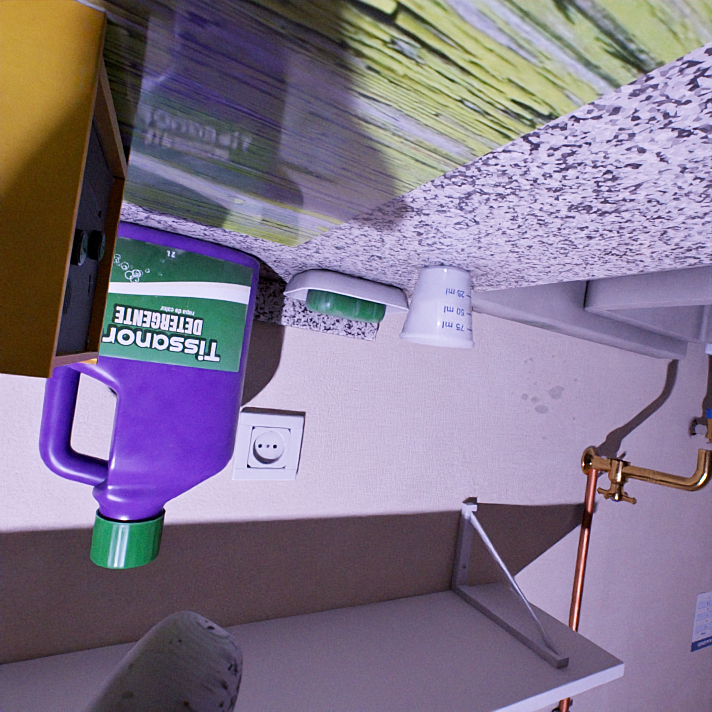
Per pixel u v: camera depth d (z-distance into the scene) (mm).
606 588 902
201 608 501
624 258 266
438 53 119
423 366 641
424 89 135
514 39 111
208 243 362
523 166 175
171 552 482
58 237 118
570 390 812
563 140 153
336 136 170
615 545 911
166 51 133
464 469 691
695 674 1112
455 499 684
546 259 289
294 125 166
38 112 115
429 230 266
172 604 485
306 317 527
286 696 419
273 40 123
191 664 68
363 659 489
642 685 989
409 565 646
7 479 408
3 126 112
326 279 404
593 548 873
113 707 63
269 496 535
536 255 284
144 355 342
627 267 282
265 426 520
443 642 542
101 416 443
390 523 626
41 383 417
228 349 376
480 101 137
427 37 114
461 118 147
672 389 994
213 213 286
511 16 104
